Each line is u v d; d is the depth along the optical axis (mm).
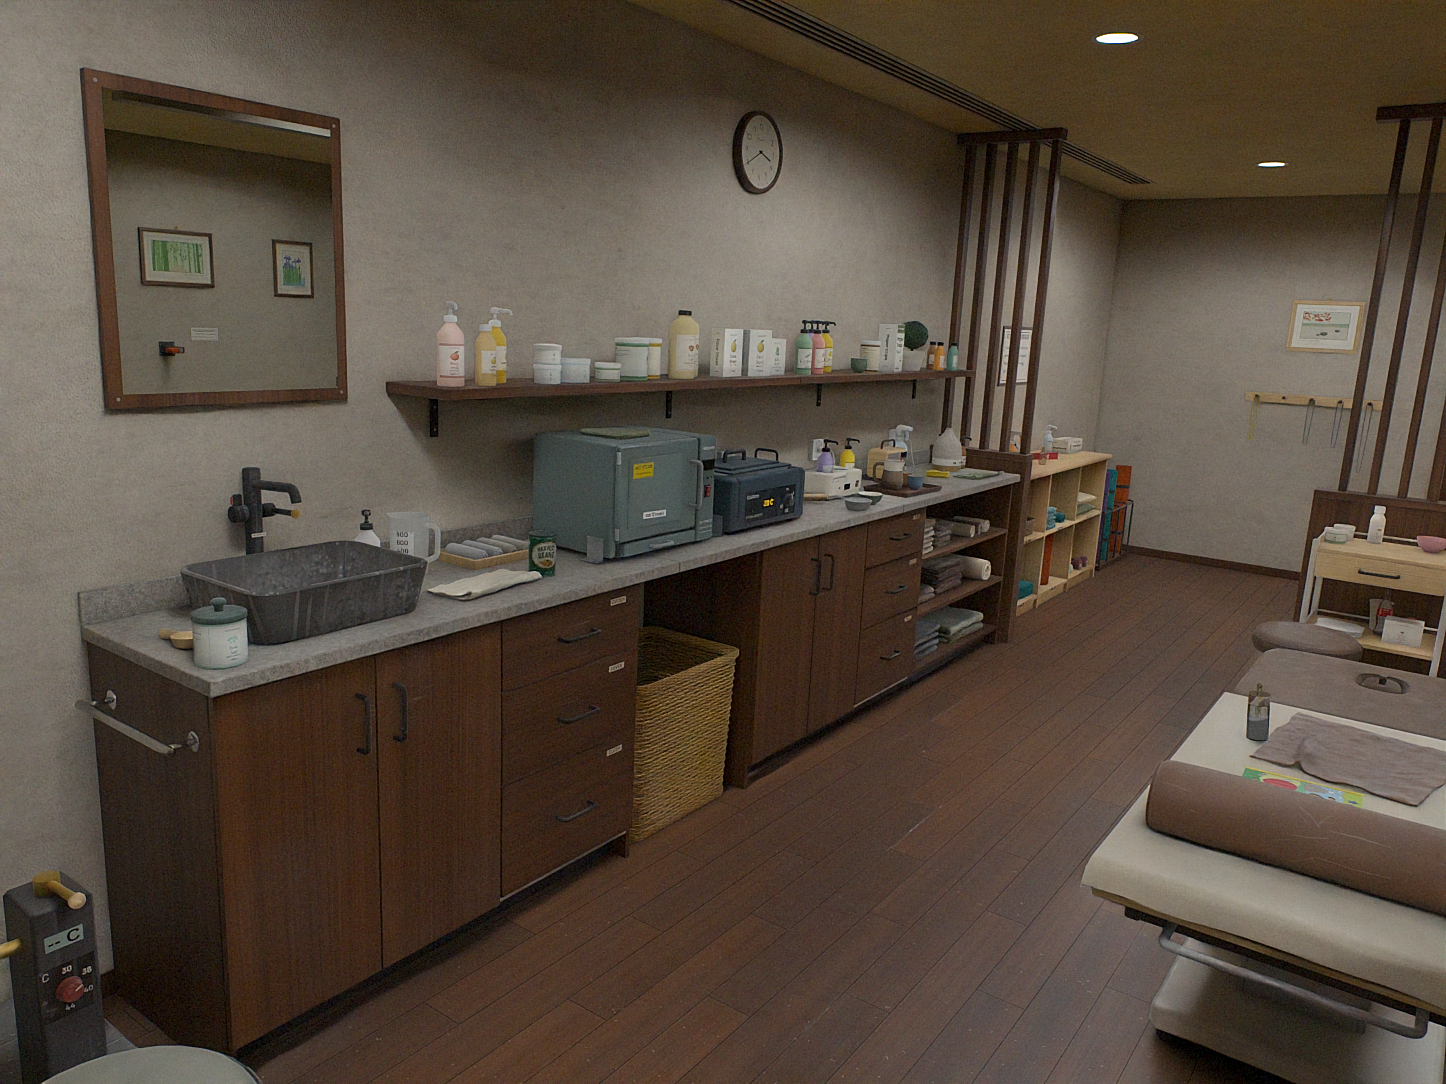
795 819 3337
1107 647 5320
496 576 2669
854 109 4295
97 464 2159
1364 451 6688
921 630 4655
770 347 3750
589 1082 2161
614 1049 2261
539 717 2635
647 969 2541
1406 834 1884
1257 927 1861
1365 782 2414
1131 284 7363
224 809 1976
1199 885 1937
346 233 2532
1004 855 3171
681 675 3145
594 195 3182
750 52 3684
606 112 3167
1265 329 6916
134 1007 2318
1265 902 1889
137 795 2158
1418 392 4158
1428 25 3036
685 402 3702
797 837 3222
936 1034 2357
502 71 2831
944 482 4722
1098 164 5801
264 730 2018
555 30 2957
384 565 2459
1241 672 5021
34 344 2032
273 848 2075
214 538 2387
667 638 3571
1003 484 4922
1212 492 7247
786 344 4165
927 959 2633
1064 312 6708
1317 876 1962
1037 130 4862
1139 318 7364
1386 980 1751
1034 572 5968
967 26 3265
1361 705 2957
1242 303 6974
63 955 1806
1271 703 2928
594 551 2942
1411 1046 2229
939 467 5052
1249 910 1868
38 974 1777
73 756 2213
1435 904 1847
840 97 4196
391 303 2665
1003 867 3100
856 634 3979
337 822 2189
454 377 2613
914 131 4733
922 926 2777
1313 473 6872
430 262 2741
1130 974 2611
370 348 2637
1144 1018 2445
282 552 2409
